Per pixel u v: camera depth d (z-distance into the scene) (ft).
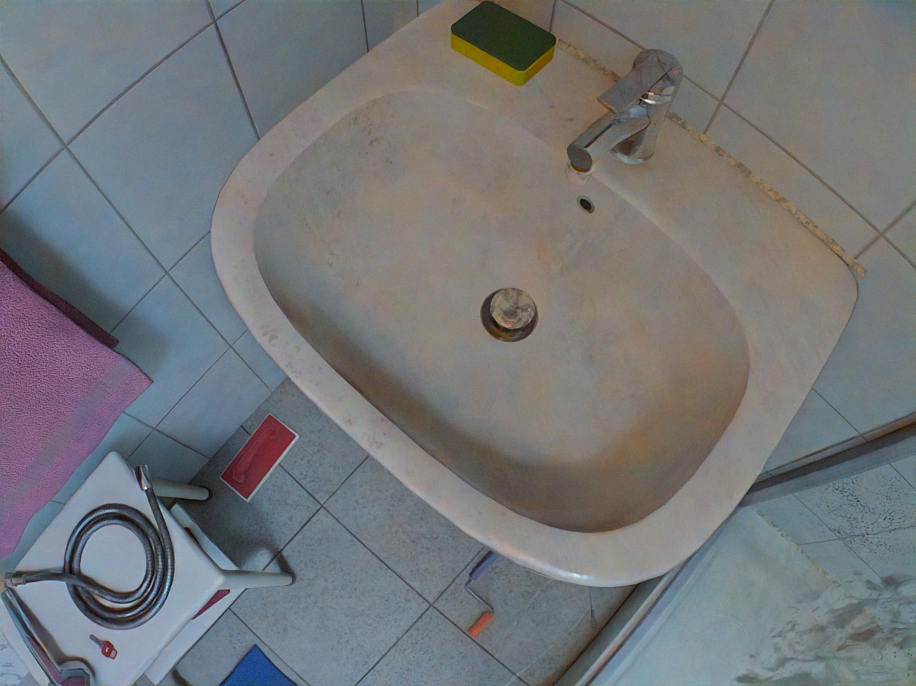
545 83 2.064
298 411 4.552
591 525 1.854
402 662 4.066
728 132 1.906
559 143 1.992
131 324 2.720
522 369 2.264
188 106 2.120
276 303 1.841
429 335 2.293
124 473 2.933
